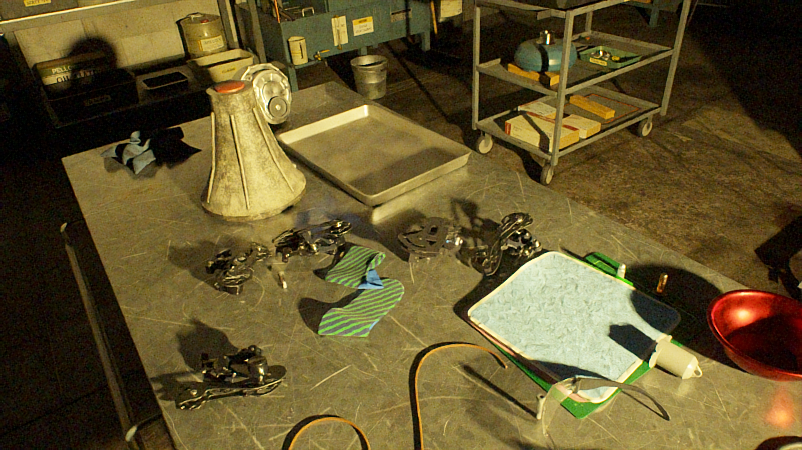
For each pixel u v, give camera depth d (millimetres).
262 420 728
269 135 1162
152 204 1229
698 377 740
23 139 3574
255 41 3860
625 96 3302
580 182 2853
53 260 2567
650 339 787
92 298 1111
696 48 4543
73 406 1840
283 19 3761
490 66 2968
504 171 1252
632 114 3116
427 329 849
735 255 2278
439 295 913
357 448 684
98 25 3880
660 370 754
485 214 1108
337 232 1018
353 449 683
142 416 1788
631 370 744
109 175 1365
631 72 4165
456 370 778
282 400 753
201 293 957
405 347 820
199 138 1520
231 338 860
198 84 3841
